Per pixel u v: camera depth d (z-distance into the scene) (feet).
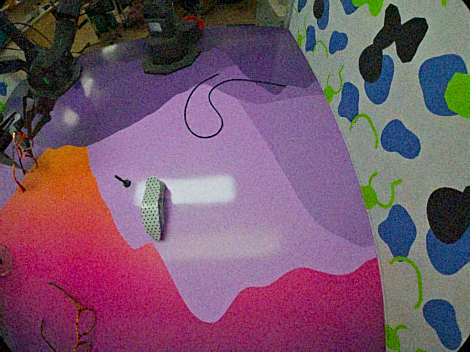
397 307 0.697
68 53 1.773
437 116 0.523
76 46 8.061
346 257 0.950
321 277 0.912
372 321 0.774
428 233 0.590
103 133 1.340
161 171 1.191
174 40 1.463
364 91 0.982
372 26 0.762
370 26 0.777
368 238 0.988
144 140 1.297
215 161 1.217
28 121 0.759
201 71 1.618
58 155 1.265
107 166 1.212
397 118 0.758
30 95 0.834
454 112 0.438
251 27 2.024
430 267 0.549
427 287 0.540
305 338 0.772
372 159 0.994
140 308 0.842
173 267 0.947
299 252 0.976
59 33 0.697
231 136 1.298
